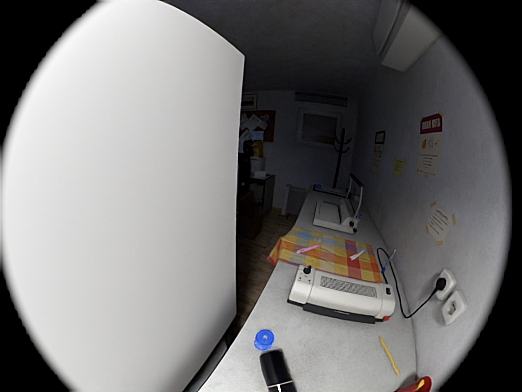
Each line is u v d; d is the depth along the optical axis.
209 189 0.251
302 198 2.920
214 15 0.505
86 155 0.073
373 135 1.228
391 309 0.291
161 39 0.081
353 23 0.378
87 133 0.067
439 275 0.217
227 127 0.252
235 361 0.261
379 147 1.061
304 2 0.325
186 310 0.242
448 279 0.169
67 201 0.063
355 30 0.445
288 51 1.037
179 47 0.106
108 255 0.107
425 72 0.215
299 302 0.411
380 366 0.178
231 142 0.276
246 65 1.450
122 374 0.081
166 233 0.182
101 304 0.092
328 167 2.517
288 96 2.325
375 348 0.240
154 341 0.162
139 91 0.097
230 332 0.591
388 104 0.782
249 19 0.582
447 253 0.225
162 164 0.155
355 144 2.108
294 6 0.386
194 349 0.281
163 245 0.179
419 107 0.385
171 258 0.196
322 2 0.279
